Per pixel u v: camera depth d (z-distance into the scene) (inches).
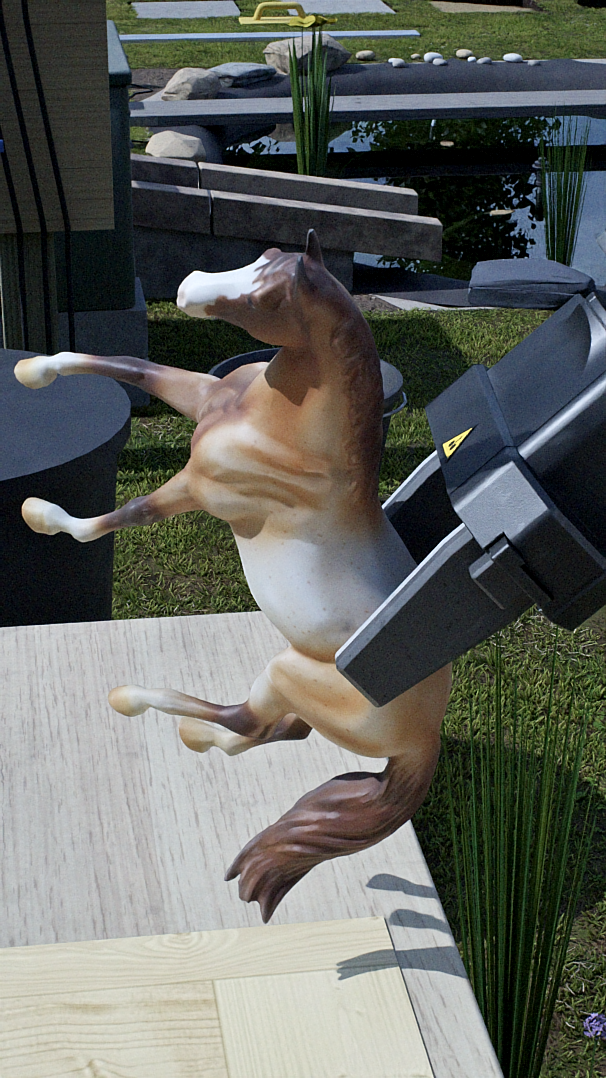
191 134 232.12
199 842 29.48
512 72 272.93
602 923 85.88
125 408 83.64
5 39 120.38
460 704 104.33
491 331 162.99
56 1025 25.40
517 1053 64.68
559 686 105.61
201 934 27.26
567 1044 78.00
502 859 60.69
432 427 24.14
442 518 24.85
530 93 250.23
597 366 21.88
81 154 125.33
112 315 142.86
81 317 142.57
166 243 170.20
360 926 27.45
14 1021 25.47
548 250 190.84
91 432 80.65
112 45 144.67
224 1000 25.90
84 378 86.59
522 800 61.11
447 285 175.81
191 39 292.58
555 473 21.69
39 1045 25.02
